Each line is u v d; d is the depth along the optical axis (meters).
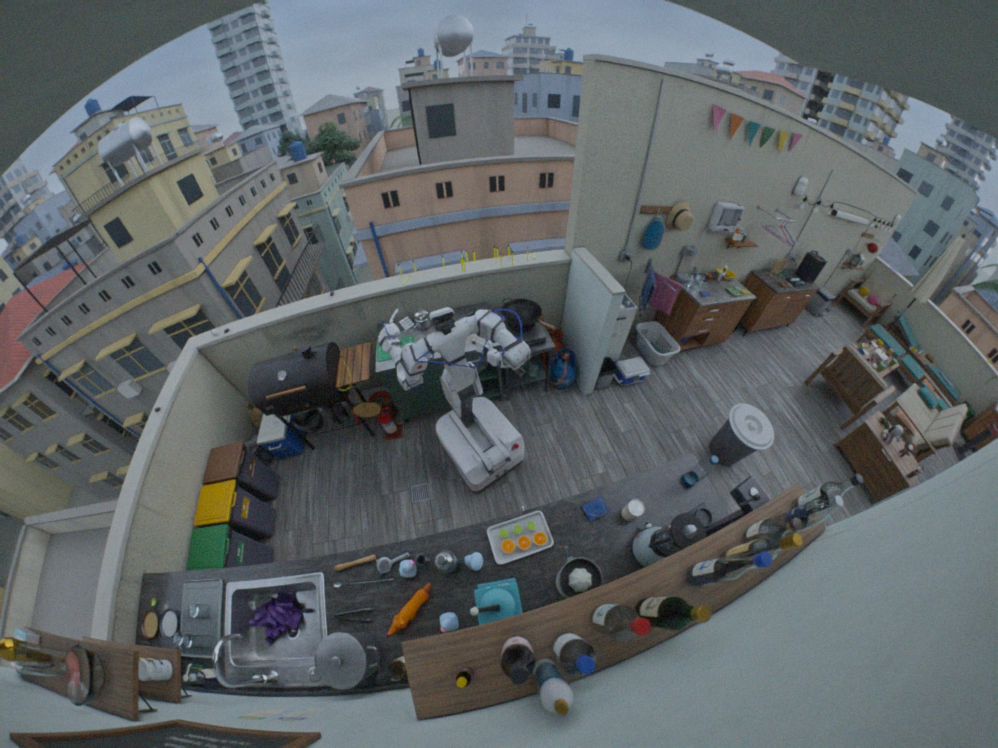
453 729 0.466
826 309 4.036
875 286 3.670
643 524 1.324
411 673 0.609
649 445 2.566
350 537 2.095
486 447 2.280
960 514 0.226
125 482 1.150
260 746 0.345
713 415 2.742
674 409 2.796
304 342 2.307
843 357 2.439
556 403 2.857
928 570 0.205
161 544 1.219
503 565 1.234
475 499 2.306
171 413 1.568
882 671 0.138
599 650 0.644
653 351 2.951
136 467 1.220
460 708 0.561
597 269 2.130
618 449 2.551
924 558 0.234
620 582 0.750
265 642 1.064
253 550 1.744
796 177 2.098
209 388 2.026
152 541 1.159
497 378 2.678
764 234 2.661
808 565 0.590
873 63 0.222
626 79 1.371
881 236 3.088
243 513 1.760
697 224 2.413
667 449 2.535
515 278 2.461
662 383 2.998
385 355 2.154
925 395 2.254
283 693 0.796
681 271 2.857
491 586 0.968
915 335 3.154
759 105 1.520
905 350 3.137
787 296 2.968
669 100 1.499
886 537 0.397
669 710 0.320
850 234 2.916
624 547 1.264
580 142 1.742
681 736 0.245
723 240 2.629
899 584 0.238
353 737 0.448
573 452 2.545
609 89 1.417
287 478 2.368
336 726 0.514
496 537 1.306
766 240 2.740
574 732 0.355
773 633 0.384
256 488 2.011
